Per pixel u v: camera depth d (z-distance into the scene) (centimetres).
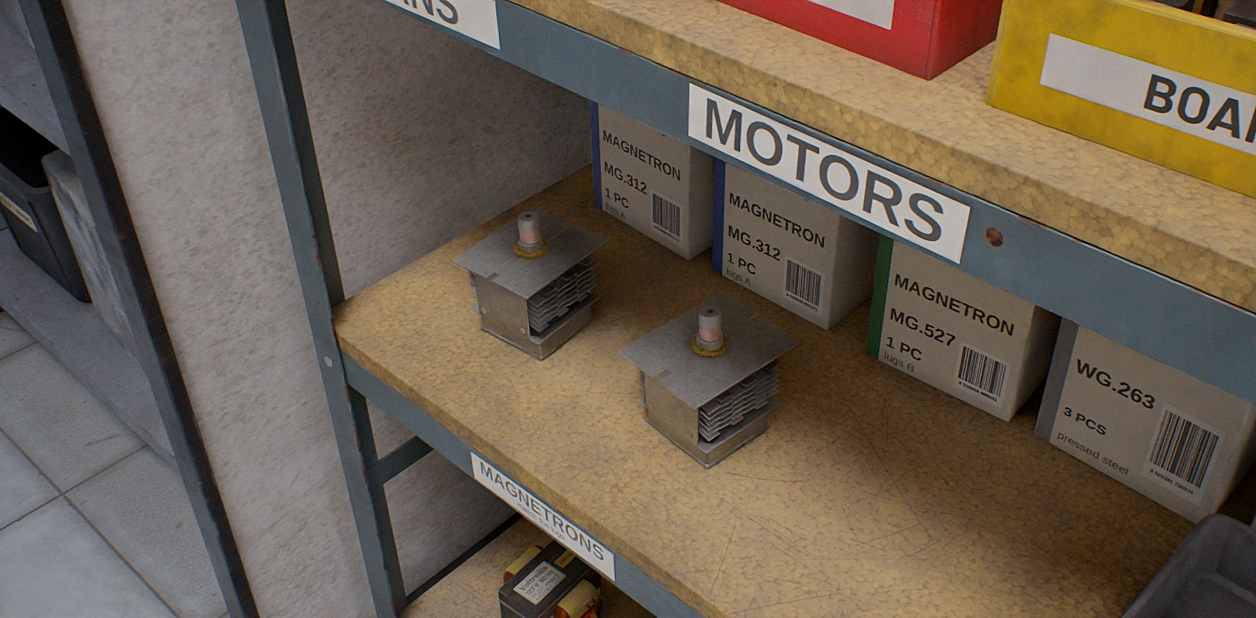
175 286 97.6
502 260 93.4
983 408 90.7
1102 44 45.8
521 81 118.2
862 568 79.0
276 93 85.5
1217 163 45.0
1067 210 45.5
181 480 156.3
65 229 157.8
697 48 55.1
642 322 99.4
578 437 88.7
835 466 86.3
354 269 111.5
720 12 57.7
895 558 79.6
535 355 95.5
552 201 113.8
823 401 91.7
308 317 100.1
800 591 77.5
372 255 112.5
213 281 100.2
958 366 90.3
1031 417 90.3
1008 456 87.1
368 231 111.0
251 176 98.9
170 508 152.5
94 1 83.3
